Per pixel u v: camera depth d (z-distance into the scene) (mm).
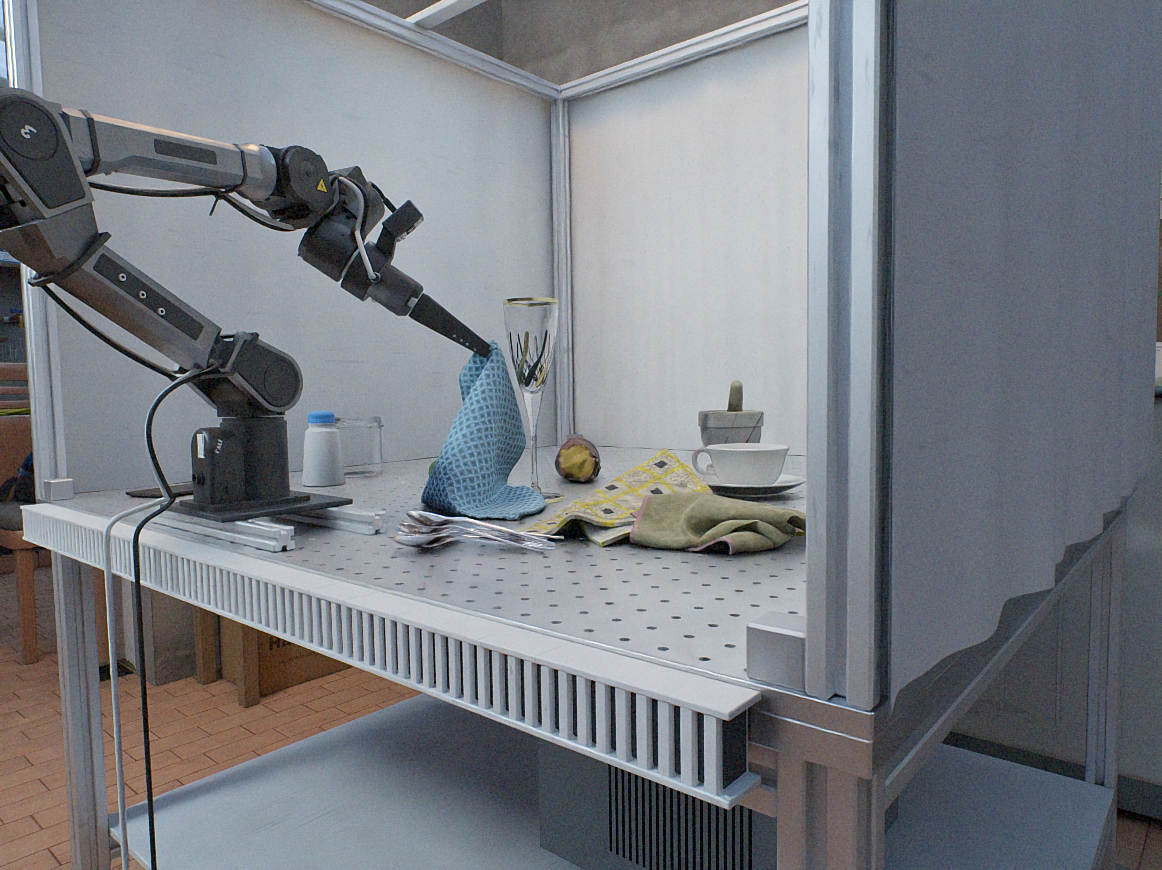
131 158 659
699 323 1650
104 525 845
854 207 317
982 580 408
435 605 509
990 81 388
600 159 1786
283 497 792
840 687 341
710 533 646
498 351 918
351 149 1435
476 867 995
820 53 322
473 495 856
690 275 1653
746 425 1159
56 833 1502
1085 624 1494
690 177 1637
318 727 1957
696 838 870
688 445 1679
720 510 656
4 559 3733
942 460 373
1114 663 1150
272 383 767
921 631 364
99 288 640
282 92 1322
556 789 1009
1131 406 913
